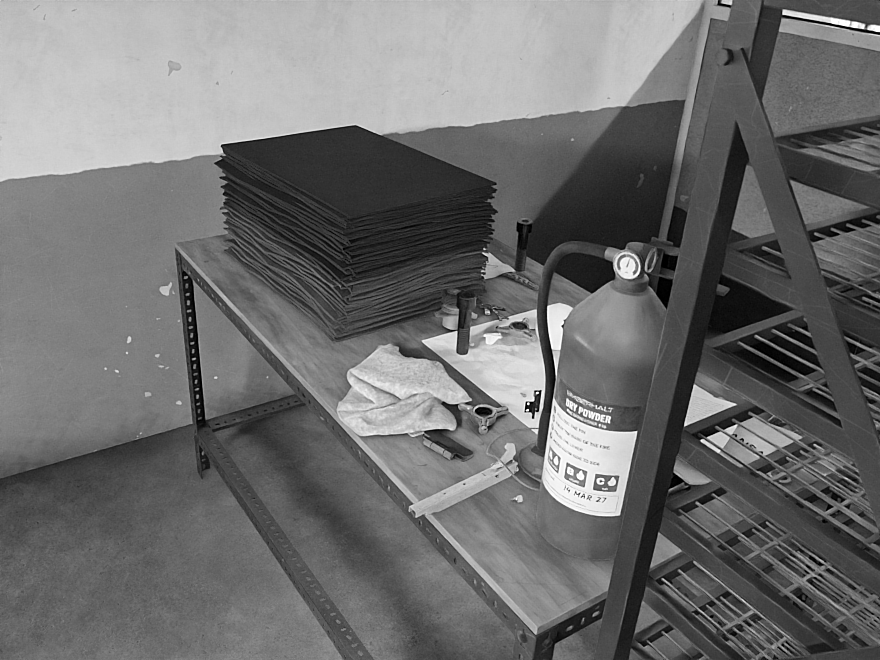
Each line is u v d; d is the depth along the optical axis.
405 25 2.587
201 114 2.348
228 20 2.279
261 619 2.074
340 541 2.332
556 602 1.172
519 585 1.196
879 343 0.662
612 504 1.193
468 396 1.572
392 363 1.637
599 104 3.193
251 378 2.832
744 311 3.452
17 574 2.157
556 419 1.191
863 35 2.789
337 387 1.627
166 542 2.289
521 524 1.310
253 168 1.913
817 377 1.000
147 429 2.689
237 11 2.282
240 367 2.787
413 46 2.634
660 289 3.812
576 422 1.152
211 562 2.233
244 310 1.886
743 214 3.349
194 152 2.384
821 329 0.664
